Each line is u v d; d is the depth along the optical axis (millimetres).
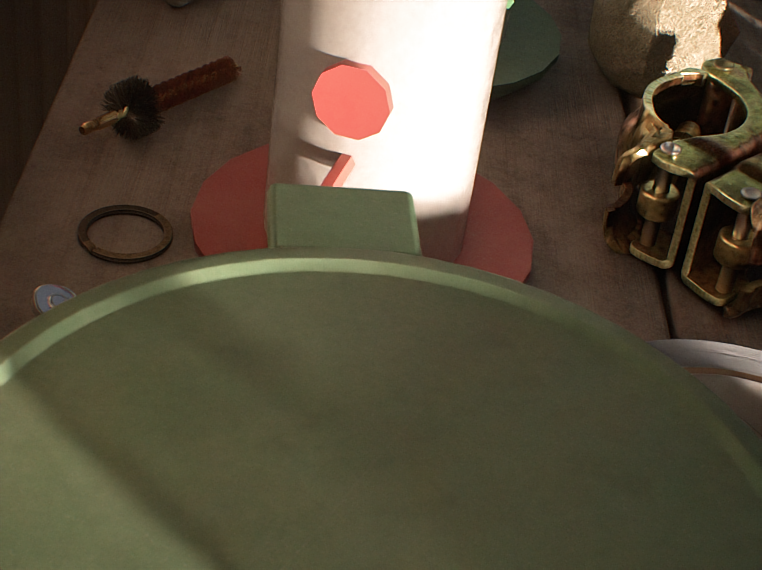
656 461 261
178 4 637
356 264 297
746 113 529
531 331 287
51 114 559
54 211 508
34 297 419
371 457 253
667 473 259
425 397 268
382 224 308
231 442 252
